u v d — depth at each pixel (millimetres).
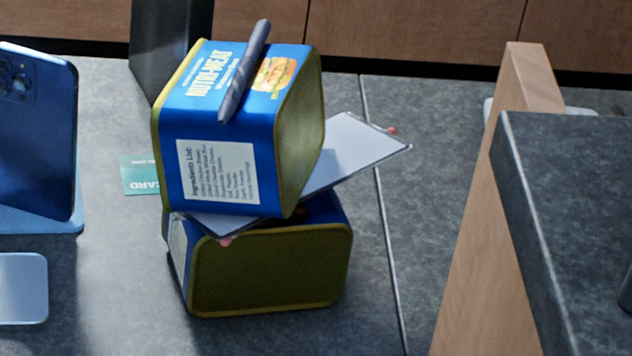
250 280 998
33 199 1082
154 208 1113
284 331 1009
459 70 2617
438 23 2486
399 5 2465
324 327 1014
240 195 927
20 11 2493
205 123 910
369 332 1013
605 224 599
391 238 1100
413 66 2614
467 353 817
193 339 996
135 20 1231
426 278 1064
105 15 2493
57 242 1073
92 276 1044
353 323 1019
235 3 2471
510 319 731
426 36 2503
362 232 1104
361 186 1152
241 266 987
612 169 631
